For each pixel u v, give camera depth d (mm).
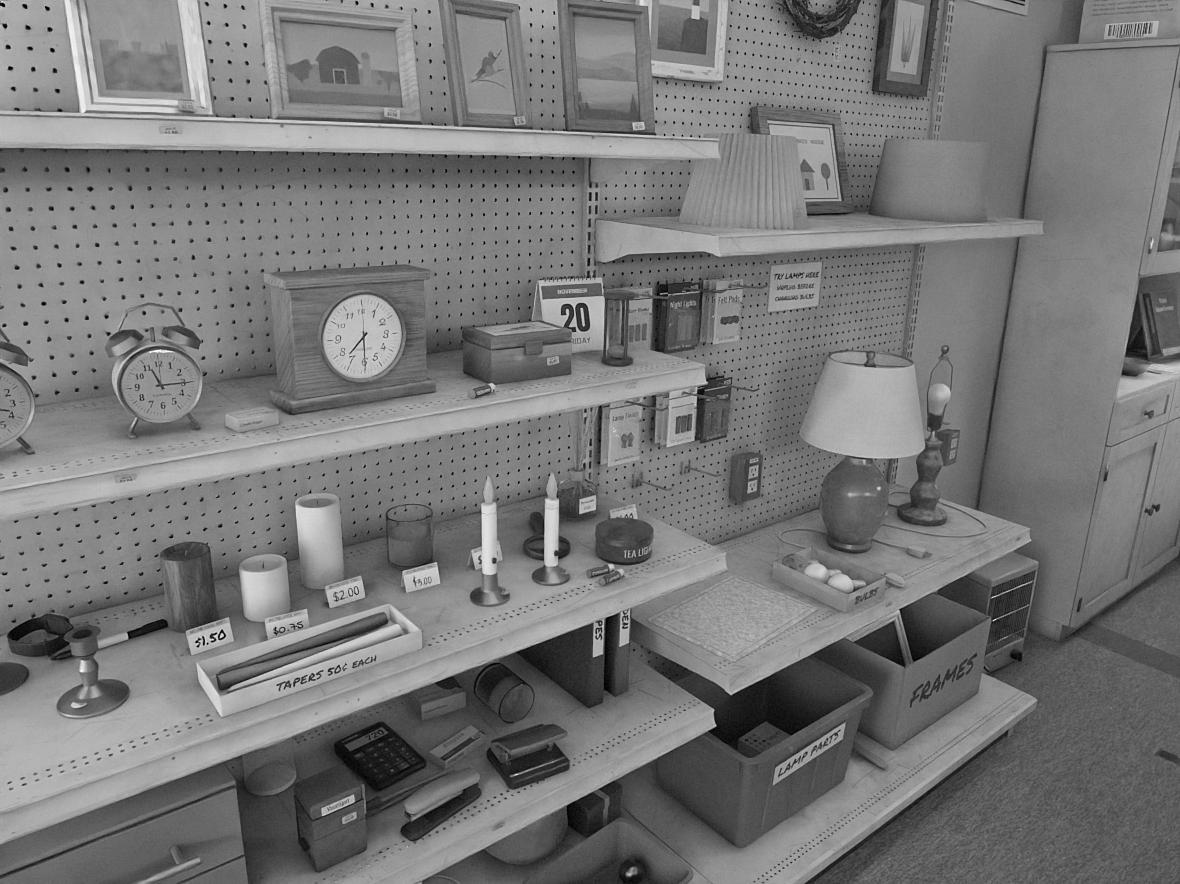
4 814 931
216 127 978
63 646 1225
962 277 2811
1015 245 2980
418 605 1386
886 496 2173
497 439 1754
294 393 1218
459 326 1636
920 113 2375
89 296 1242
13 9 1107
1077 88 2736
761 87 1976
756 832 1909
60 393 1248
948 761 2190
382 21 1178
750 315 2136
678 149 1407
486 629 1322
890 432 2040
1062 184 2820
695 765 1943
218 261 1342
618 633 1690
